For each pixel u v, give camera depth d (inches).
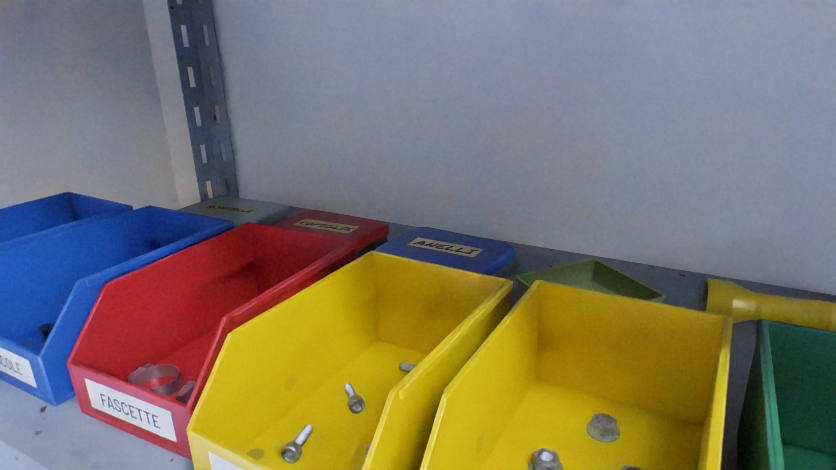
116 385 12.89
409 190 26.36
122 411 13.12
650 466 11.75
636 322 12.82
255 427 12.78
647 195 21.22
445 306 15.01
